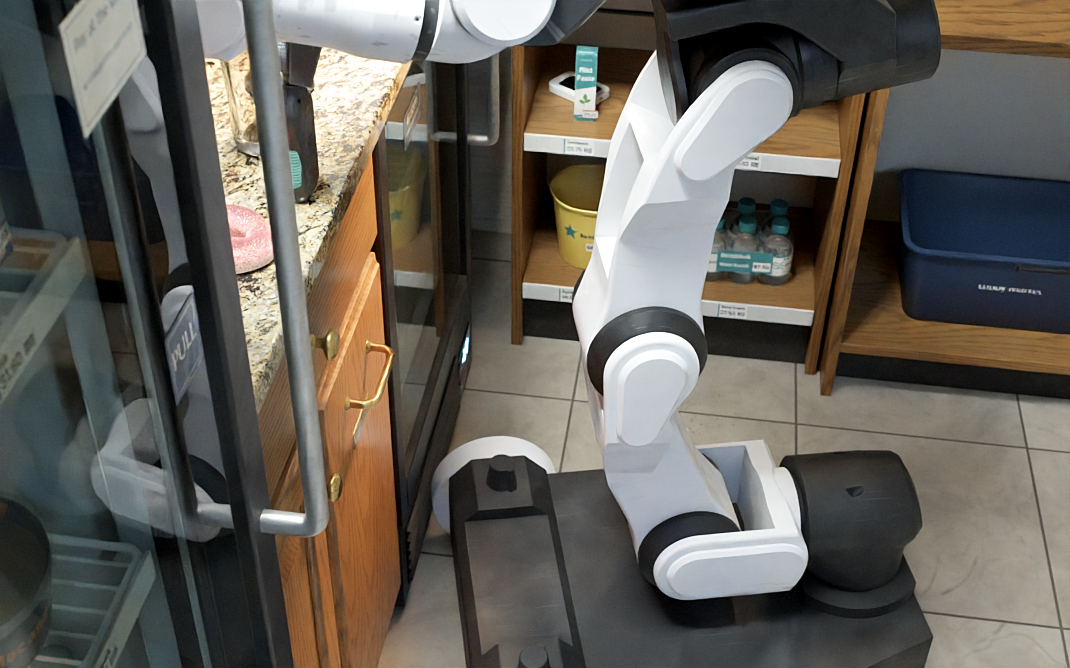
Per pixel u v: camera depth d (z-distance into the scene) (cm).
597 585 197.1
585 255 257.3
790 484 188.6
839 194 234.6
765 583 186.1
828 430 247.6
